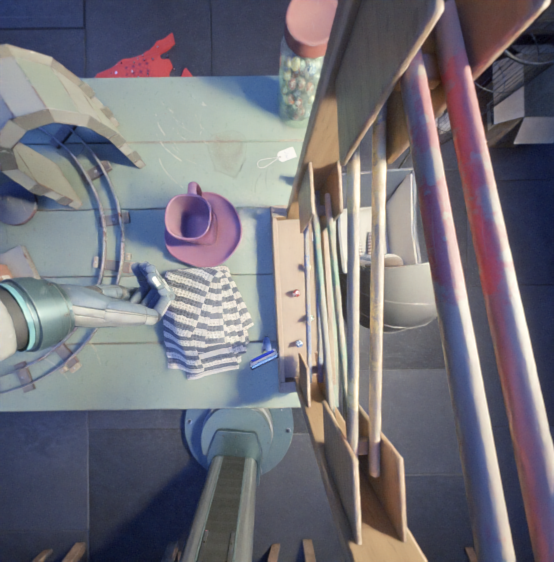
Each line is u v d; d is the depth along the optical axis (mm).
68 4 1038
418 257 658
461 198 1032
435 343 1027
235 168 409
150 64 1017
